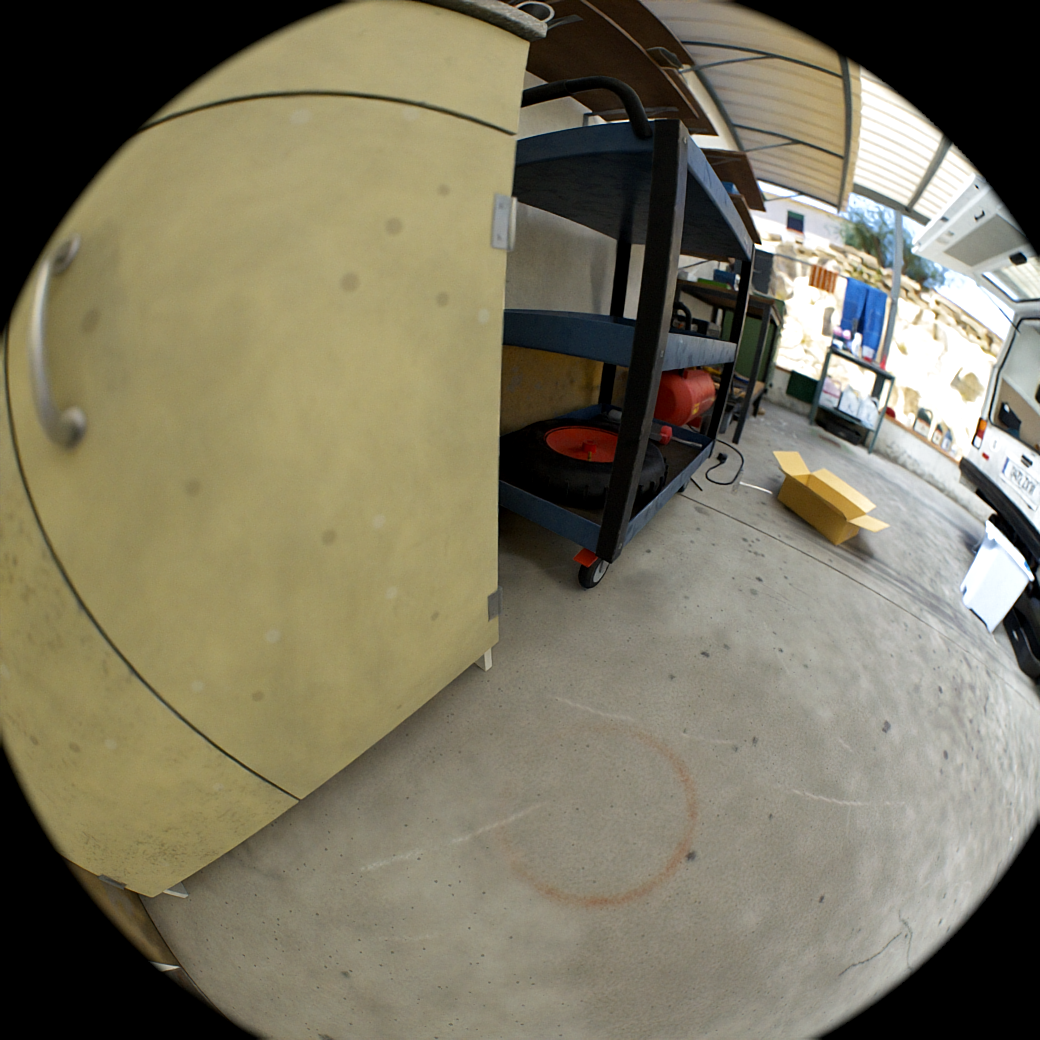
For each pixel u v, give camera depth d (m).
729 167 0.967
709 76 0.520
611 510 0.571
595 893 0.301
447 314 0.226
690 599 0.752
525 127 0.458
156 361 0.089
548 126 0.489
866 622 0.691
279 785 0.256
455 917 0.262
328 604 0.253
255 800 0.229
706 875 0.306
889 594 0.783
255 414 0.154
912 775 0.328
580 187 0.434
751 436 1.826
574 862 0.340
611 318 1.046
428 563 0.334
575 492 0.715
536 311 0.780
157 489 0.116
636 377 0.442
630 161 0.293
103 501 0.086
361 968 0.161
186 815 0.149
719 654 0.632
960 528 1.364
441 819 0.377
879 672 0.559
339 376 0.187
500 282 0.246
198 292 0.090
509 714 0.524
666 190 0.274
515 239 0.672
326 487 0.215
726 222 0.450
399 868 0.307
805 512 1.086
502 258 0.233
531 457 0.750
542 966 0.209
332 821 0.339
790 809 0.365
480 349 0.268
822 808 0.350
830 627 0.683
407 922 0.243
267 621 0.209
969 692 0.425
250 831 0.225
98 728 0.080
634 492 0.559
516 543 0.871
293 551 0.211
